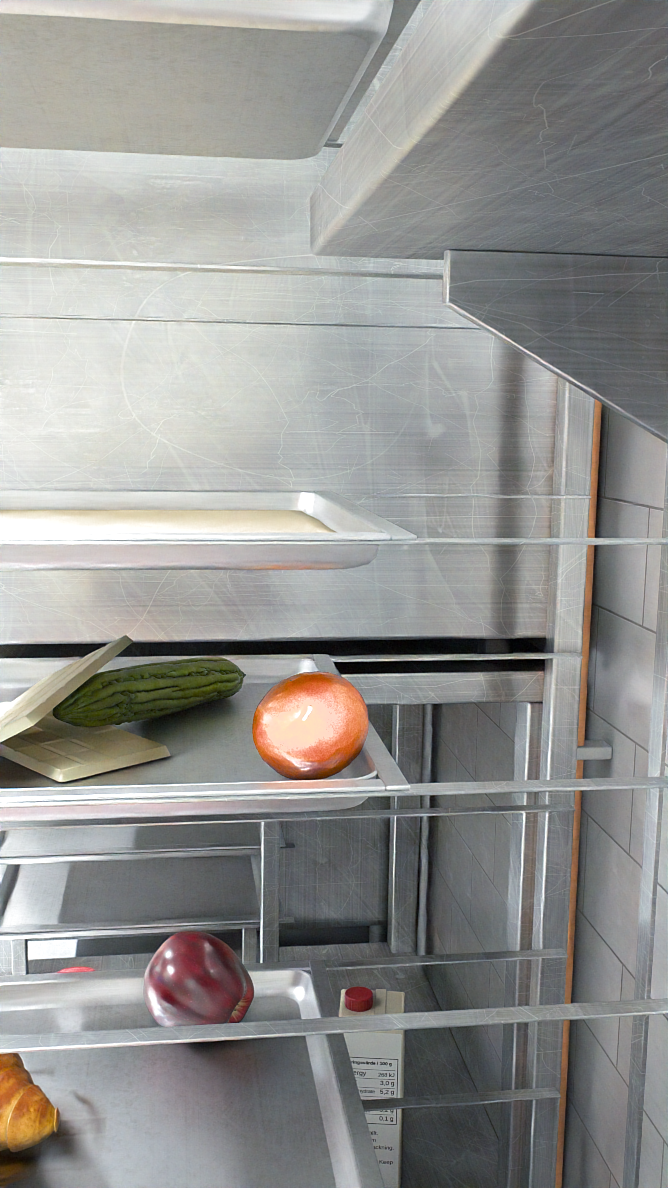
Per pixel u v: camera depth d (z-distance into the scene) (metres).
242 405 0.970
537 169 0.292
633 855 0.965
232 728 0.748
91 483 0.963
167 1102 0.773
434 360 0.986
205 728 0.747
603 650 1.030
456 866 1.582
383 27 0.550
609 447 1.013
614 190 0.317
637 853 0.957
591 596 0.991
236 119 0.707
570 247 0.425
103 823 0.892
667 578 0.755
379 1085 1.147
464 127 0.250
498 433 1.003
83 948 2.066
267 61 0.589
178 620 0.991
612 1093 1.016
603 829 1.033
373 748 0.649
